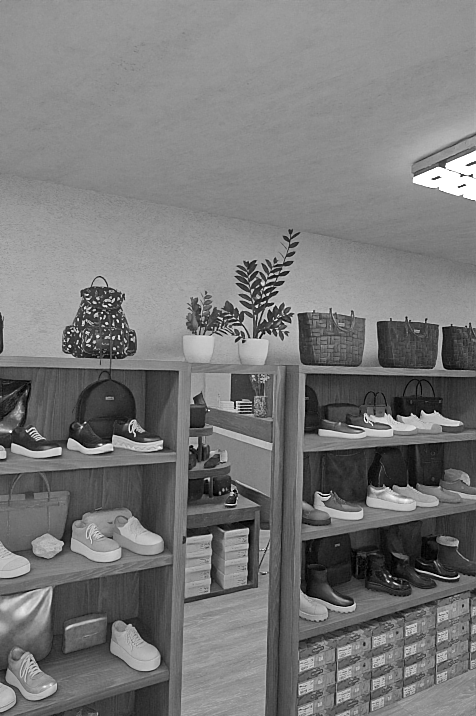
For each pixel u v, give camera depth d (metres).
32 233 2.213
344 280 3.092
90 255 2.337
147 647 2.024
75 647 2.100
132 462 1.922
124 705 2.375
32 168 2.095
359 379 3.109
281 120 1.626
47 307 2.243
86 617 2.141
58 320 2.265
